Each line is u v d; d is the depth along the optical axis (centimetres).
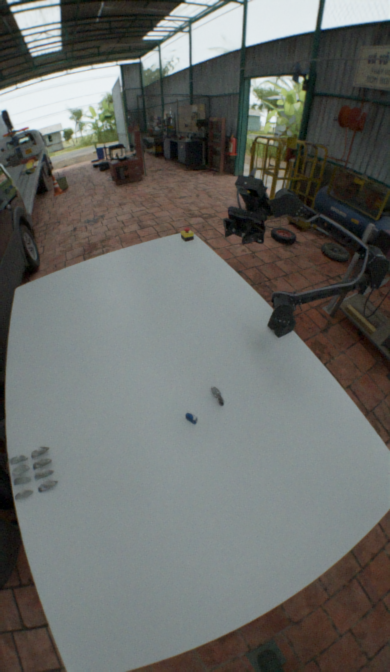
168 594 41.2
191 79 451.6
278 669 43.6
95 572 43.9
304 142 278.7
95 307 108.9
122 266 130.1
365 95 181.4
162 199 406.1
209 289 115.3
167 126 640.6
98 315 105.4
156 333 98.0
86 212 387.7
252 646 60.1
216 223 328.2
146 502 58.3
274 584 41.8
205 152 584.7
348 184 241.8
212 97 449.3
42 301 113.7
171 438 71.0
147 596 40.6
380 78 145.5
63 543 48.2
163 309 106.8
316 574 41.9
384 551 83.5
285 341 94.6
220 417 75.3
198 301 109.8
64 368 87.2
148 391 81.5
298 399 78.2
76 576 42.3
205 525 54.2
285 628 65.1
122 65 594.1
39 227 365.8
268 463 65.0
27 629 57.1
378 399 150.5
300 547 47.9
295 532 51.0
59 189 505.4
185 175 536.6
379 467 59.6
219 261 131.1
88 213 382.9
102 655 27.6
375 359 174.3
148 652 29.4
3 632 52.2
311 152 325.4
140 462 66.0
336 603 69.7
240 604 38.8
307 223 303.6
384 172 230.1
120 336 97.3
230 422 74.1
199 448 68.9
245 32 237.6
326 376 83.5
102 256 138.7
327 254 271.0
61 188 536.6
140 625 34.7
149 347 93.5
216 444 69.6
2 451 127.8
